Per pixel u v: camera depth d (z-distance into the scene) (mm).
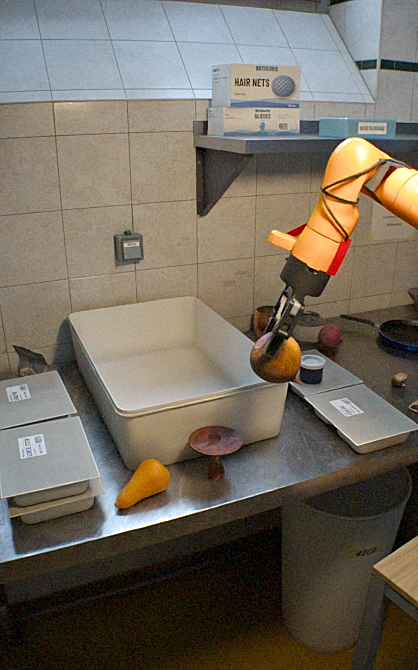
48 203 1443
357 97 1703
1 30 1398
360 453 1172
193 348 1688
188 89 1501
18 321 1527
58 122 1376
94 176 1465
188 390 1439
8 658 1756
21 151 1367
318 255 822
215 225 1660
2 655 1765
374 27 1652
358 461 1145
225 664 1756
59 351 1609
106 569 1992
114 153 1463
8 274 1469
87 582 1980
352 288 1959
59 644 1820
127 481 1088
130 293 1632
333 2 1813
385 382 1477
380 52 1657
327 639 1747
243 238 1713
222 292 1755
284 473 1111
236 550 2222
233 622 1919
